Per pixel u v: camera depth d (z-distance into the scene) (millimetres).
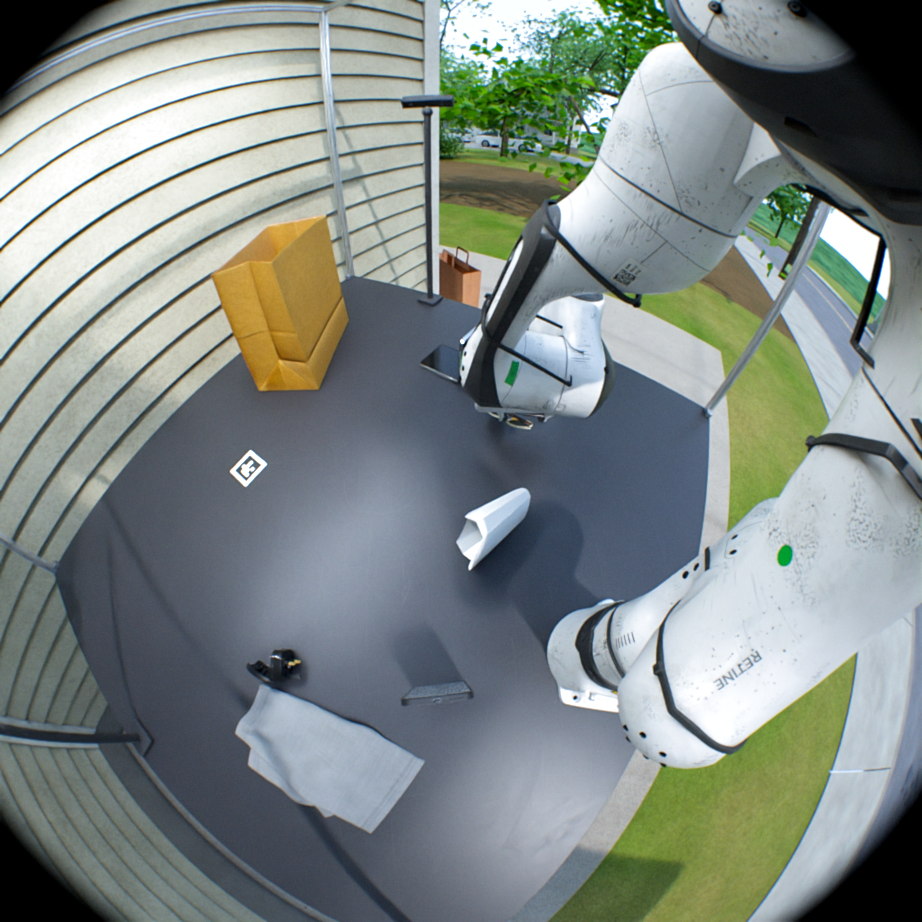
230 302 540
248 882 371
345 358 818
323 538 551
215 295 740
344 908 158
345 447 660
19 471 333
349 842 256
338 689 411
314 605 484
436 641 462
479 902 185
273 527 557
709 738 96
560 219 182
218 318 793
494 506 480
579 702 394
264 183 653
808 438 107
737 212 103
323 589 501
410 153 1025
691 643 135
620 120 104
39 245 199
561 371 337
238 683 395
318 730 359
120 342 537
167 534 530
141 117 220
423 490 609
